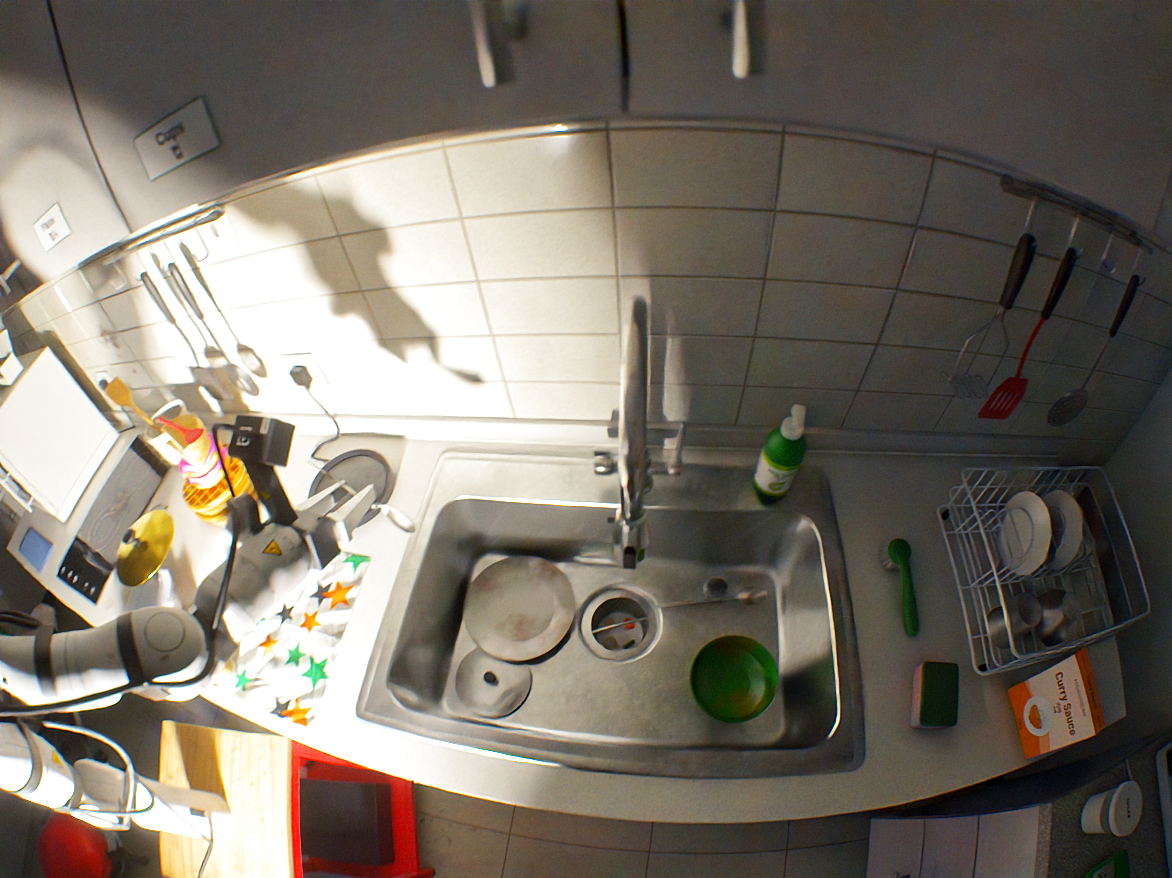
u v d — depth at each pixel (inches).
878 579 23.95
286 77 6.92
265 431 16.01
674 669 29.38
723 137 17.57
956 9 3.90
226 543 31.53
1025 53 3.76
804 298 22.93
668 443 32.71
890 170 16.59
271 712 22.56
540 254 23.73
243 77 6.82
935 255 19.00
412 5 5.92
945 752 16.14
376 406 35.50
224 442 39.63
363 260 25.25
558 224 22.26
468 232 23.23
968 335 21.85
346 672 24.35
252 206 22.77
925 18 4.35
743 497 29.27
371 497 22.55
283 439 16.56
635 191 20.33
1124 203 4.57
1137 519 20.19
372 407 35.67
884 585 23.62
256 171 8.62
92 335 33.85
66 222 9.44
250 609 14.69
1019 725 15.04
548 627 32.23
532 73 6.84
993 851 13.38
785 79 6.14
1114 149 3.87
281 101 7.33
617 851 38.49
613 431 32.61
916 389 25.83
